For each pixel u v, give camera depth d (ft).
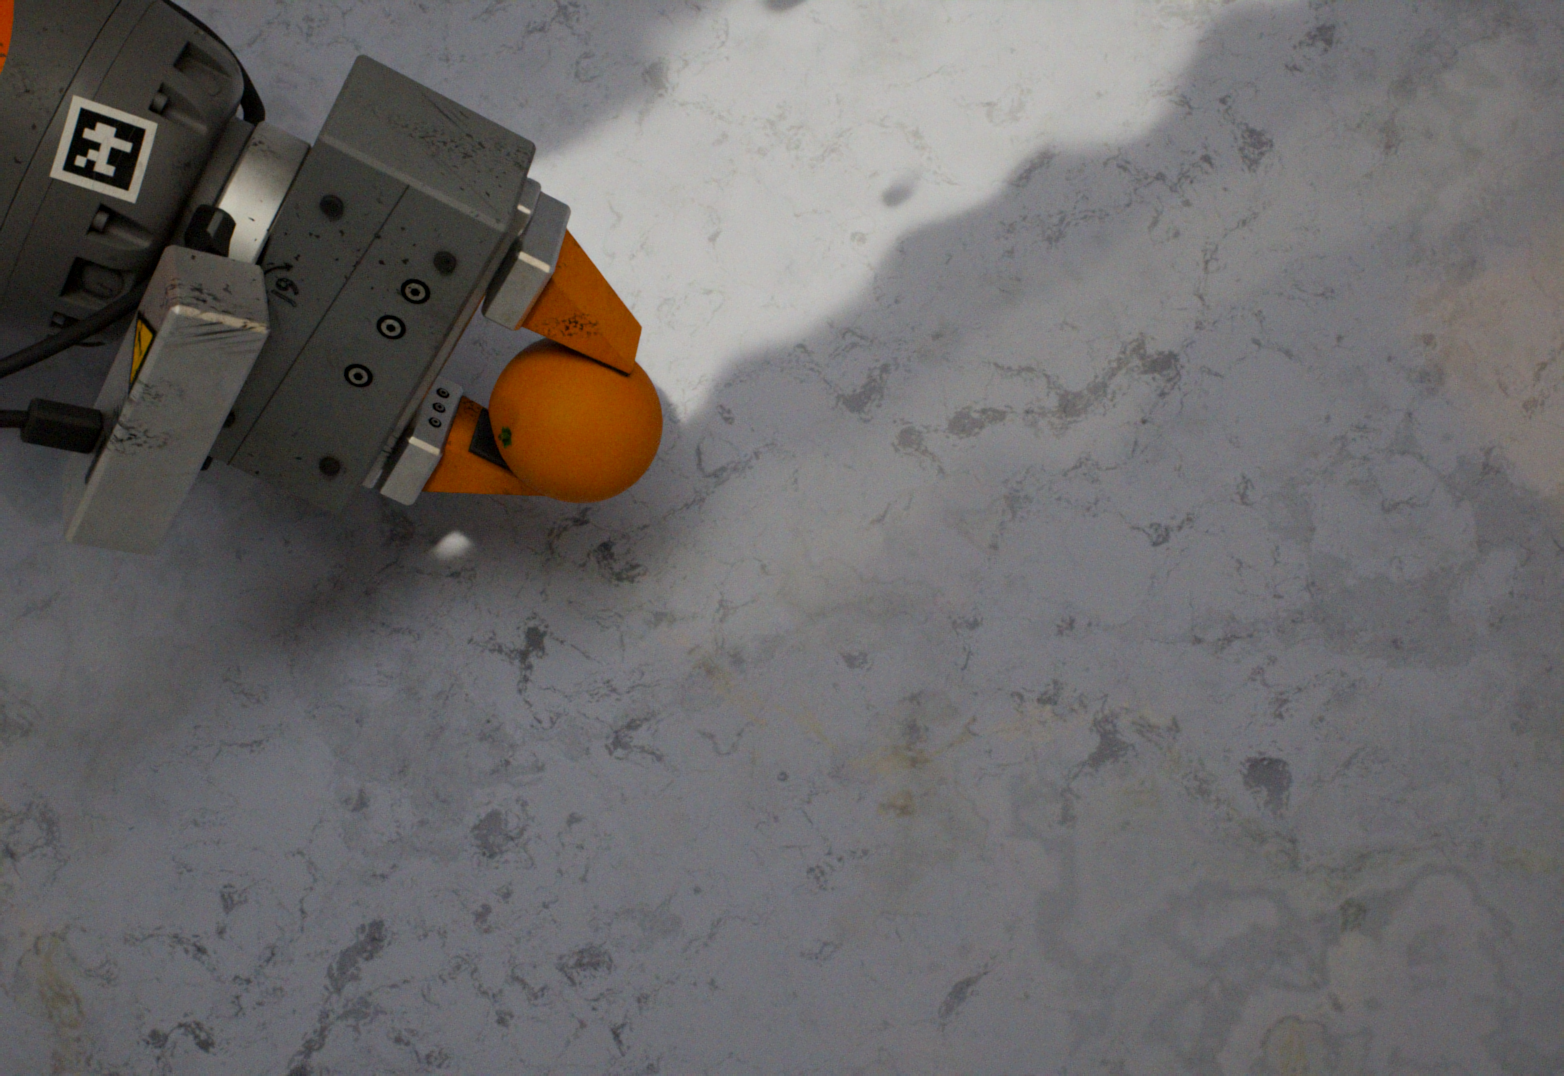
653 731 2.374
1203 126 2.421
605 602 2.383
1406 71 2.426
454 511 2.390
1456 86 2.425
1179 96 2.423
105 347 2.401
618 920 2.359
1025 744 2.374
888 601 2.384
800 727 2.374
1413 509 2.392
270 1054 2.349
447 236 1.882
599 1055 2.350
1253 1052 2.351
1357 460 2.396
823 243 2.411
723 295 2.407
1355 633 2.383
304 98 2.421
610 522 2.389
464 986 2.354
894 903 2.361
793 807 2.368
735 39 2.427
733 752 2.372
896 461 2.395
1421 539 2.390
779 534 2.389
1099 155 2.419
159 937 2.357
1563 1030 2.354
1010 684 2.378
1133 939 2.359
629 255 2.410
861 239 2.412
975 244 2.411
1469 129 2.422
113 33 1.828
